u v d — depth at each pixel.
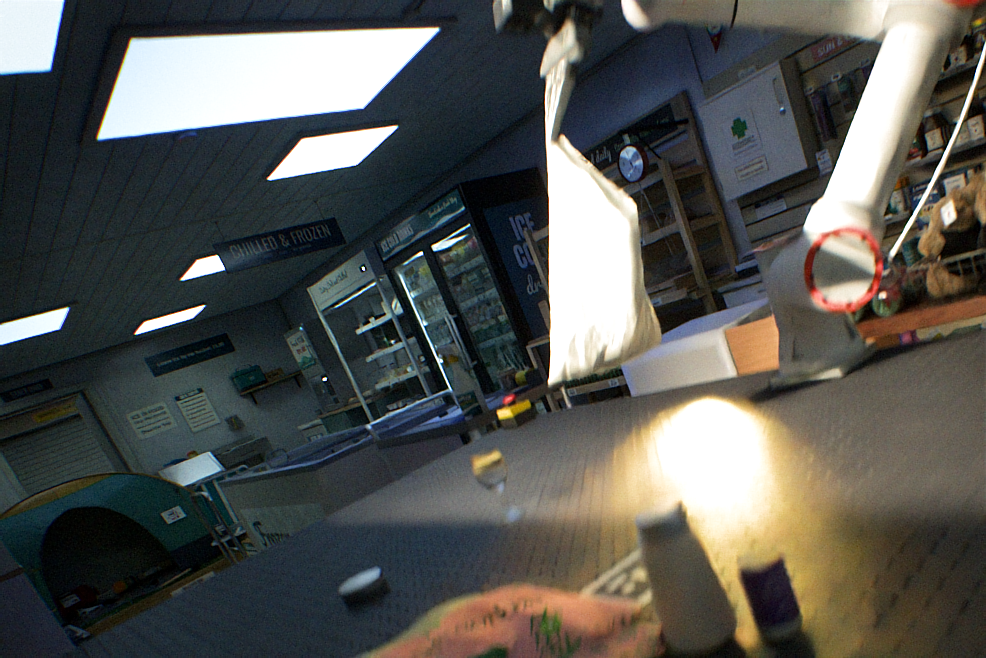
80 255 4.022
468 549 0.985
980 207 1.567
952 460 0.680
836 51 3.377
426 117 4.028
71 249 3.860
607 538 0.824
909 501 0.631
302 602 1.037
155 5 2.045
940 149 3.067
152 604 5.479
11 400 6.698
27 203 3.043
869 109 0.971
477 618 0.662
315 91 3.057
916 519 0.594
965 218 1.627
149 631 1.218
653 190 4.381
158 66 2.356
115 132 2.699
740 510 0.757
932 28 0.932
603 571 0.735
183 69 2.440
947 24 0.927
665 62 3.961
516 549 0.908
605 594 0.678
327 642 0.833
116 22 2.051
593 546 0.816
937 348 1.096
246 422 8.195
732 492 0.818
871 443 0.805
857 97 3.365
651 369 2.921
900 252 3.634
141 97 2.515
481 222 4.585
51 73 2.172
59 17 1.871
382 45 2.866
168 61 2.351
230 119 2.998
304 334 7.112
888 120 0.960
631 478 1.025
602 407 1.694
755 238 4.121
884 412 0.893
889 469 0.716
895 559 0.546
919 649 0.434
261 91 2.851
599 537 0.837
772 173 3.693
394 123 3.840
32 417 9.634
